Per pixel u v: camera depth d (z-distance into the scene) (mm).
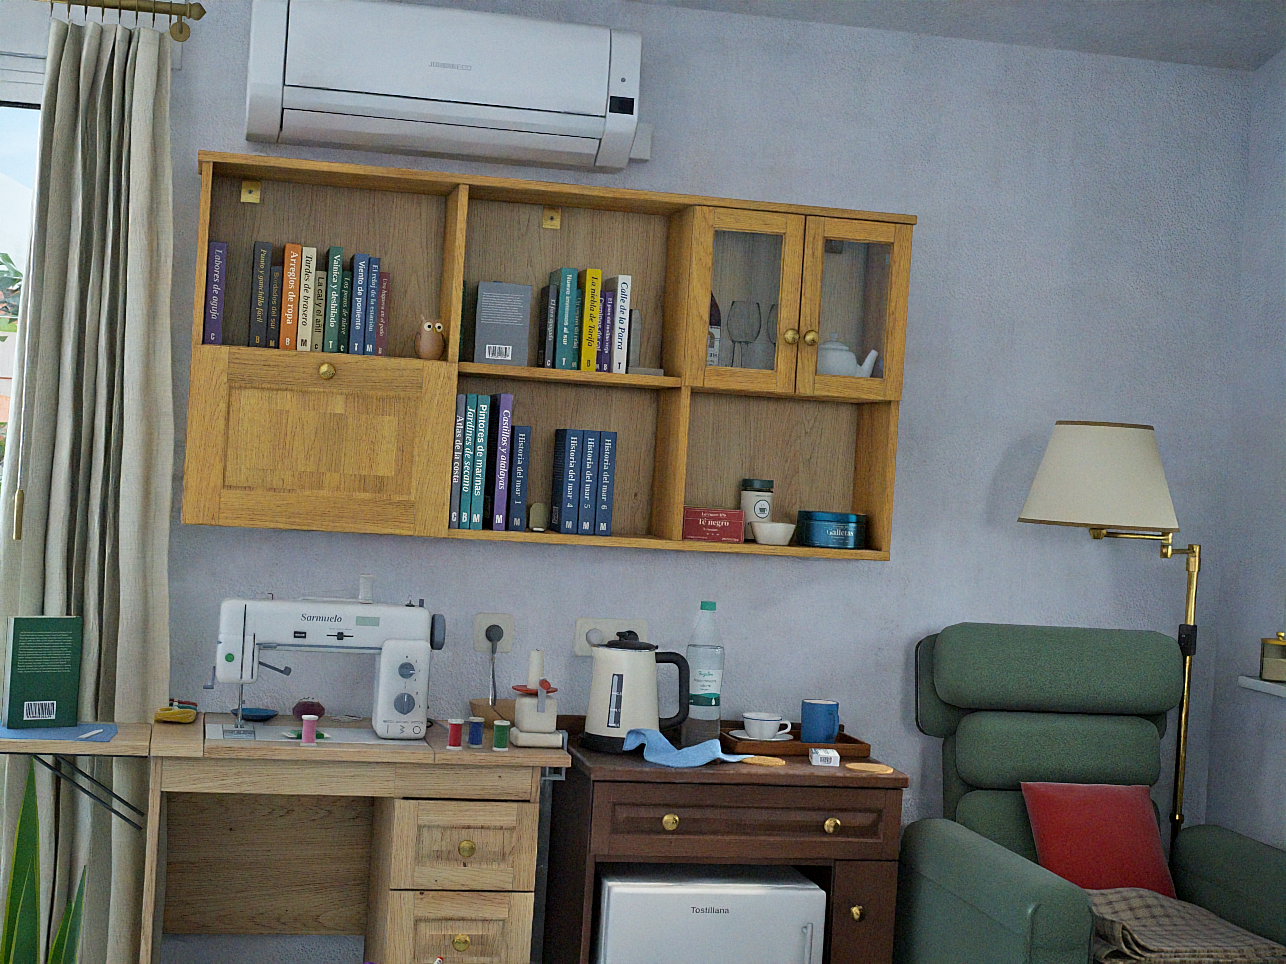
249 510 4006
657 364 4423
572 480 4210
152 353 4066
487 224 4335
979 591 4607
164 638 4076
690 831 4012
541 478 4374
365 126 4134
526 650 4385
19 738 3720
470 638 4358
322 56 4057
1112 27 4497
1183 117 4686
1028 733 4341
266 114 4091
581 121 4191
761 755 4236
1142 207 4670
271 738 3909
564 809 4237
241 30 4223
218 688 4246
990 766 4310
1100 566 4669
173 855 4191
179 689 4229
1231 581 4686
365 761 3851
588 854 3979
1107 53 4633
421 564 4332
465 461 4117
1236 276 4725
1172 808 4563
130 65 4013
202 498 3986
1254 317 4653
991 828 4297
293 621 3946
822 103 4499
